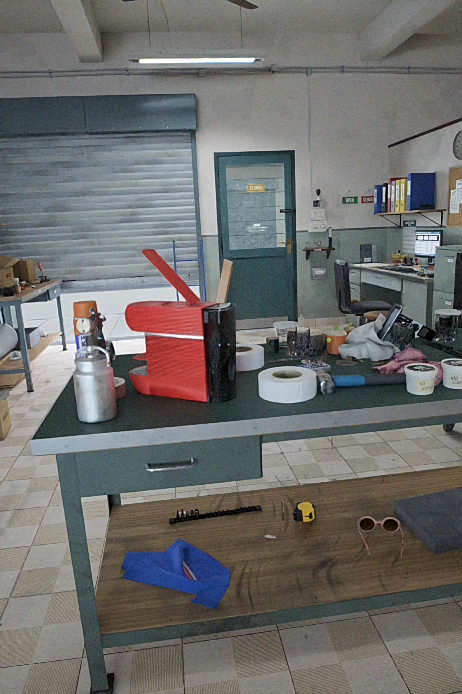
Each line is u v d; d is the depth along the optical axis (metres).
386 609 1.590
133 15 4.717
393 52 5.505
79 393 1.168
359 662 1.399
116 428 1.145
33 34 4.989
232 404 1.266
